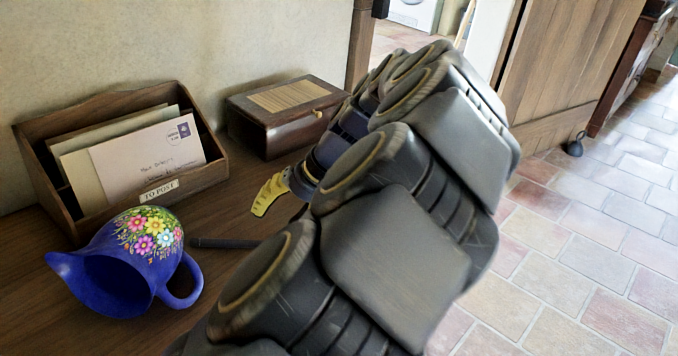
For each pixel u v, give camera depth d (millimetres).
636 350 1508
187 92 732
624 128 2938
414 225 152
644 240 1996
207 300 545
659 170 2522
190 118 695
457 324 1533
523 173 2373
